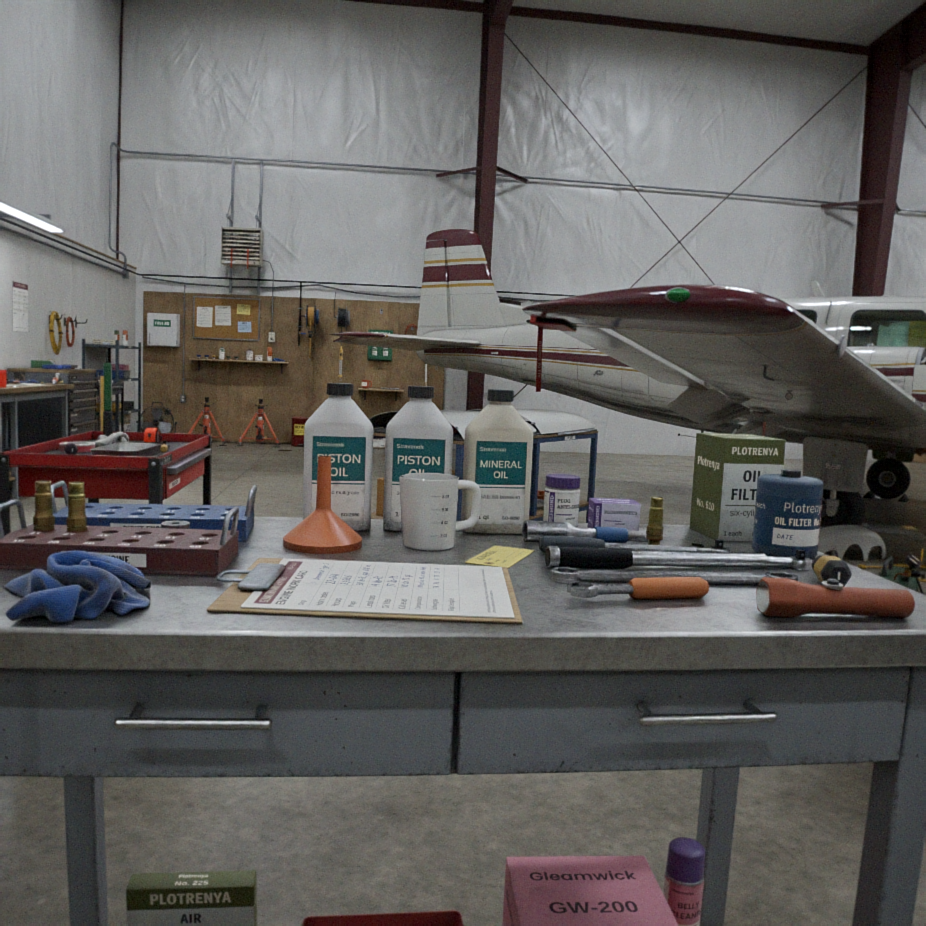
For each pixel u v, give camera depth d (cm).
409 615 83.1
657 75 1215.6
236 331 1178.3
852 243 1278.7
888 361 540.4
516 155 1204.4
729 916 176.9
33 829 198.1
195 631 76.4
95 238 1059.8
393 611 83.7
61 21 901.0
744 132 1239.8
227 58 1143.3
